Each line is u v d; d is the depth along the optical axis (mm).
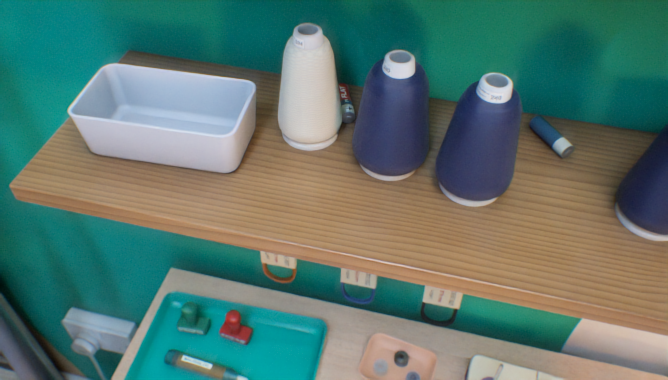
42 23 657
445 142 474
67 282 1108
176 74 536
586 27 507
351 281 777
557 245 465
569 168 527
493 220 483
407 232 473
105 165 523
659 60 512
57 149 537
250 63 626
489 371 760
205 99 549
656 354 817
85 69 693
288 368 808
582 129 565
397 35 558
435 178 516
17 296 1212
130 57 641
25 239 1028
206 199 495
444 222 481
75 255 1025
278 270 900
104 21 633
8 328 741
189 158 504
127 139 500
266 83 611
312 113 507
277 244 469
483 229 476
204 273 961
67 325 1164
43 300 1194
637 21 492
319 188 506
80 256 1023
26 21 661
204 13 594
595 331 814
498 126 432
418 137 480
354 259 458
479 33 536
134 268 1006
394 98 450
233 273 939
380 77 453
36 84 732
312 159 531
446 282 450
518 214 488
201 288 902
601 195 504
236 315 801
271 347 830
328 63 486
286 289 934
